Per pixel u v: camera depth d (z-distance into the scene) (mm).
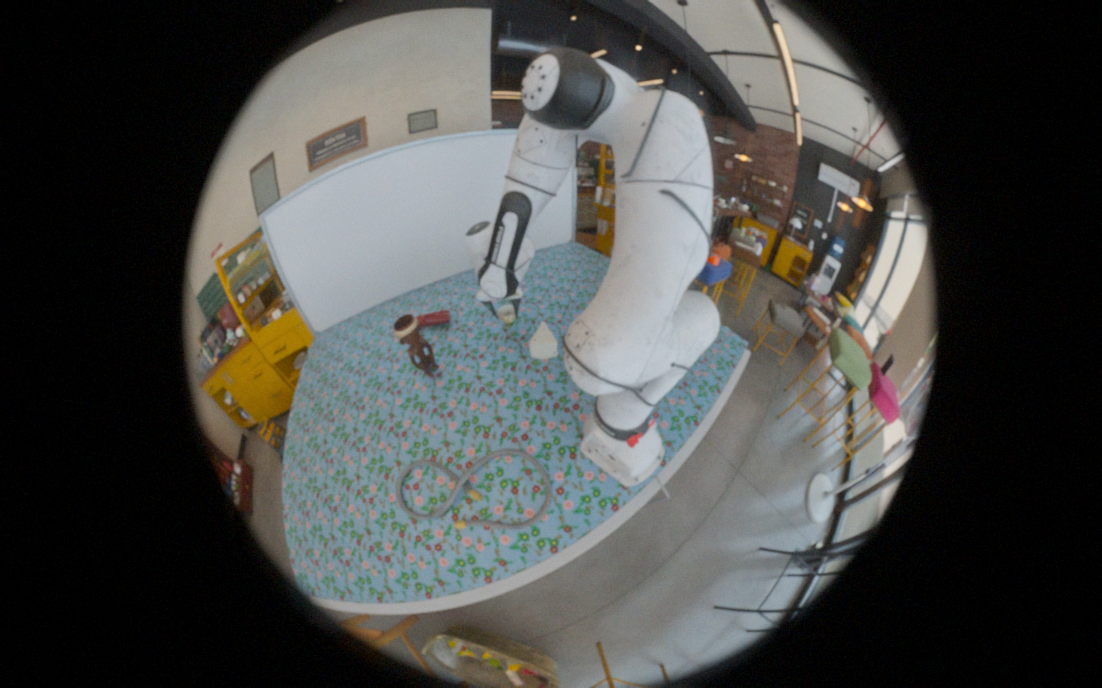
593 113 150
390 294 974
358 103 619
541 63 120
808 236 2124
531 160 283
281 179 472
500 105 3318
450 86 965
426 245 982
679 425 482
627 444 355
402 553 196
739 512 590
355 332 761
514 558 248
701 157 136
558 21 826
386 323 818
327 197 518
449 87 967
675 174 146
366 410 475
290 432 297
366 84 551
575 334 237
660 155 143
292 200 378
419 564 189
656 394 306
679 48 819
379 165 620
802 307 1854
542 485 386
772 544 326
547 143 259
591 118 154
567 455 444
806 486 484
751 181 2787
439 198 896
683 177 145
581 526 310
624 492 365
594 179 3507
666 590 367
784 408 1013
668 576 431
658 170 150
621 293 214
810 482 480
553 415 530
